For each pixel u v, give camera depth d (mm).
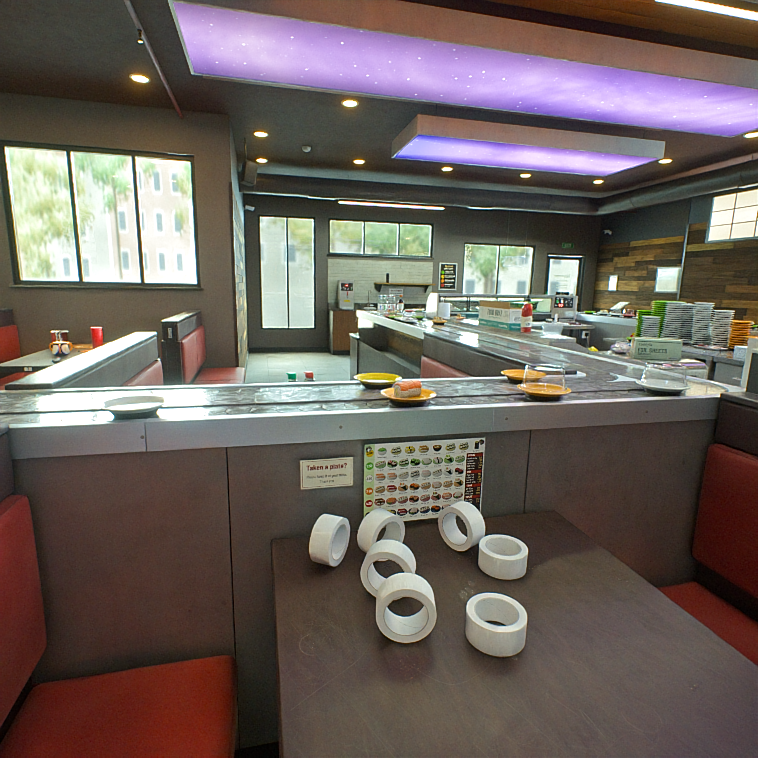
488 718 710
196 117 4730
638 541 1505
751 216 6317
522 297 5603
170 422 1087
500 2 2782
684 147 5560
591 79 3128
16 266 4647
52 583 1105
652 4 2773
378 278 9912
